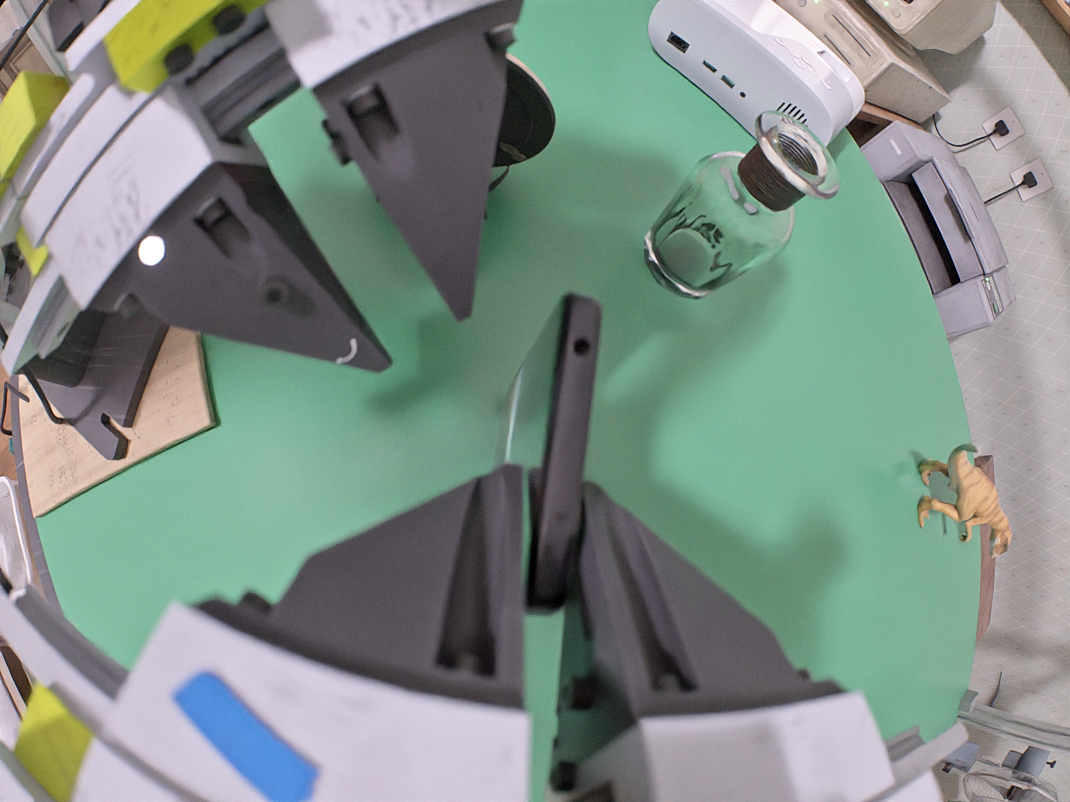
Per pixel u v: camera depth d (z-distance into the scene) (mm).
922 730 275
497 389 232
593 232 256
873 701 259
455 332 232
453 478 222
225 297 66
